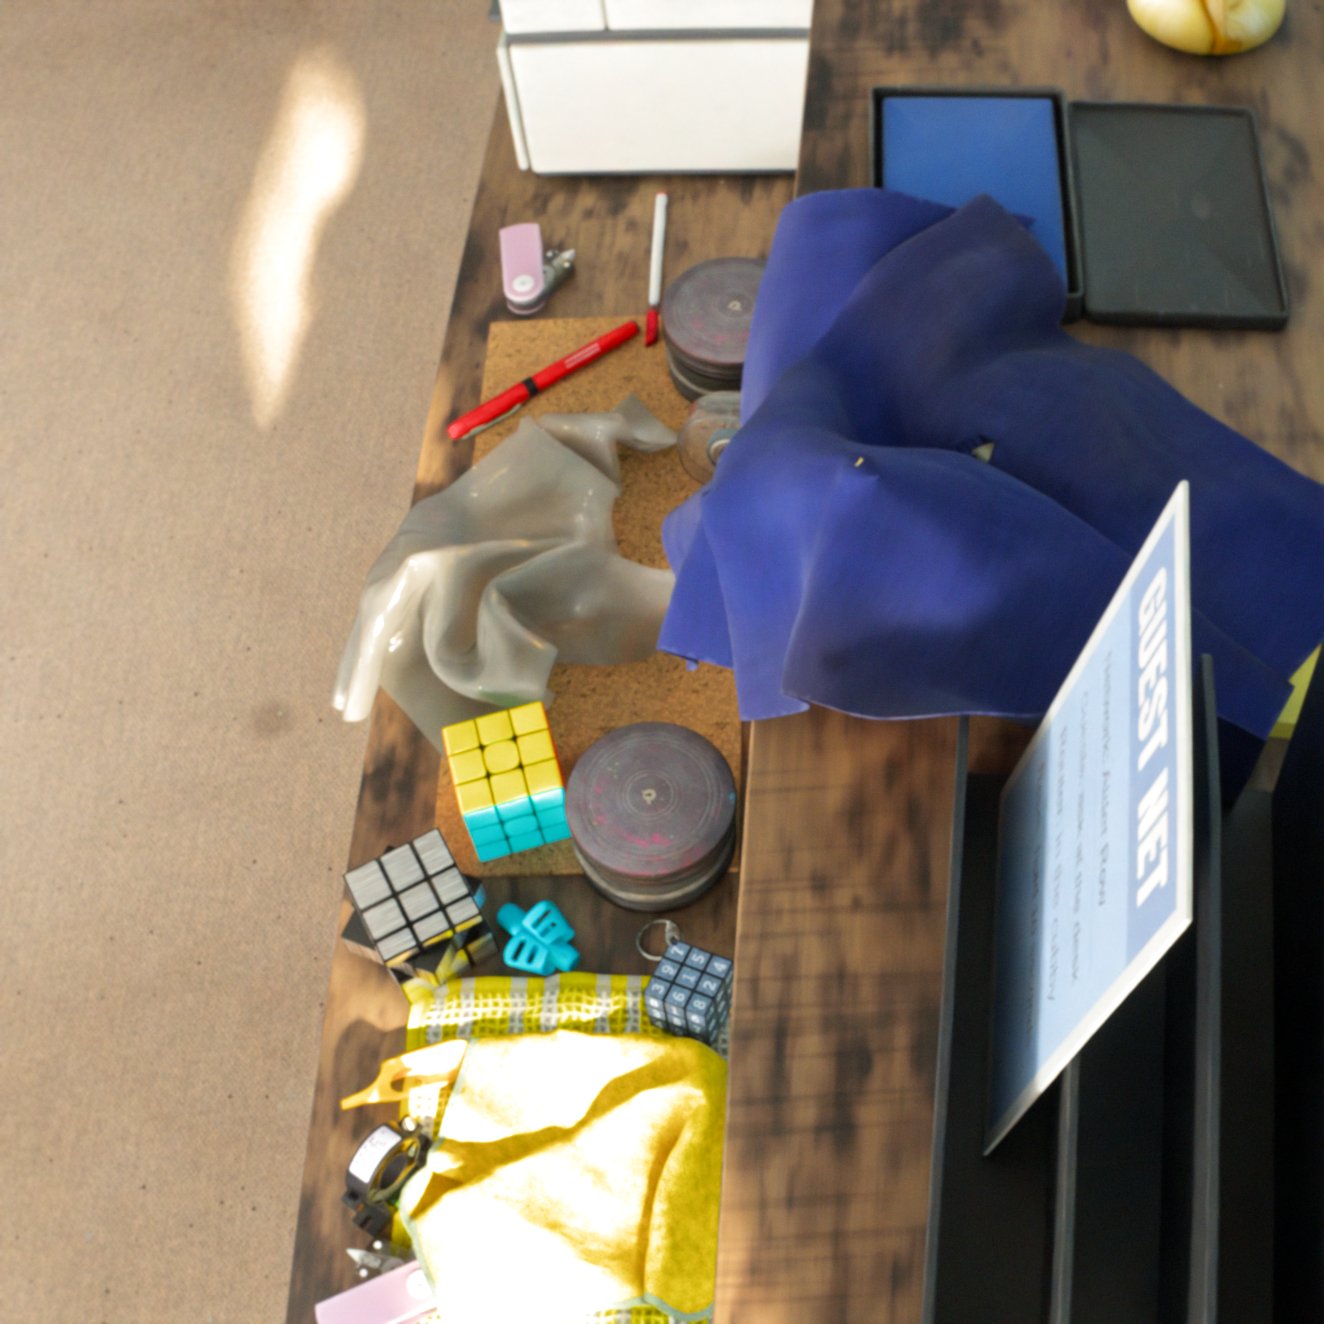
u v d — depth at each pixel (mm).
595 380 1242
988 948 578
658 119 1264
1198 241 691
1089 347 669
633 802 1061
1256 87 729
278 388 2184
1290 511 633
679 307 1198
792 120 1263
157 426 2167
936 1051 572
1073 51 737
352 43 2427
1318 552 626
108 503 2125
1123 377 654
